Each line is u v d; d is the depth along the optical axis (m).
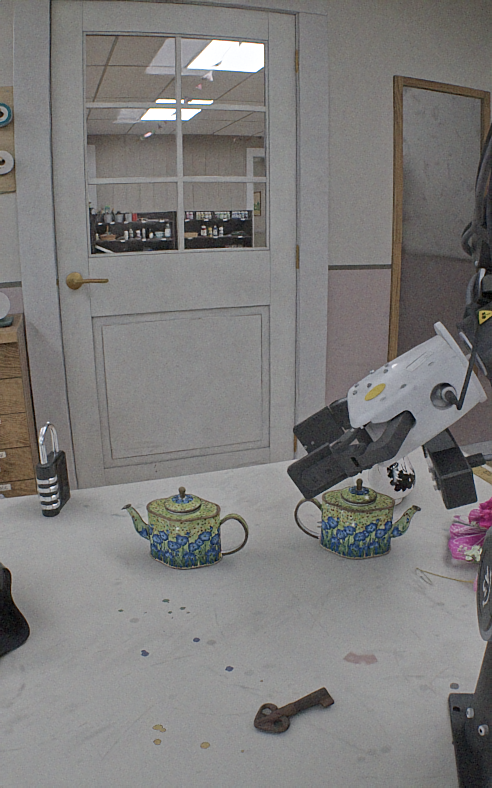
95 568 0.522
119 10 1.874
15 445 1.793
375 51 2.216
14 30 1.762
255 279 2.323
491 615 0.267
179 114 2.060
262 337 2.407
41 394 2.146
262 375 2.452
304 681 0.383
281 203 2.273
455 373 0.422
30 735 0.328
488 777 0.273
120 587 0.494
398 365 0.474
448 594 0.473
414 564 0.522
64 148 1.958
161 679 0.386
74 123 1.944
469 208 2.550
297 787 0.296
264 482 0.700
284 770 0.309
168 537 0.517
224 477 0.715
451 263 2.594
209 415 2.417
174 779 0.302
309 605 0.469
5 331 1.694
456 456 0.451
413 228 2.482
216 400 2.410
